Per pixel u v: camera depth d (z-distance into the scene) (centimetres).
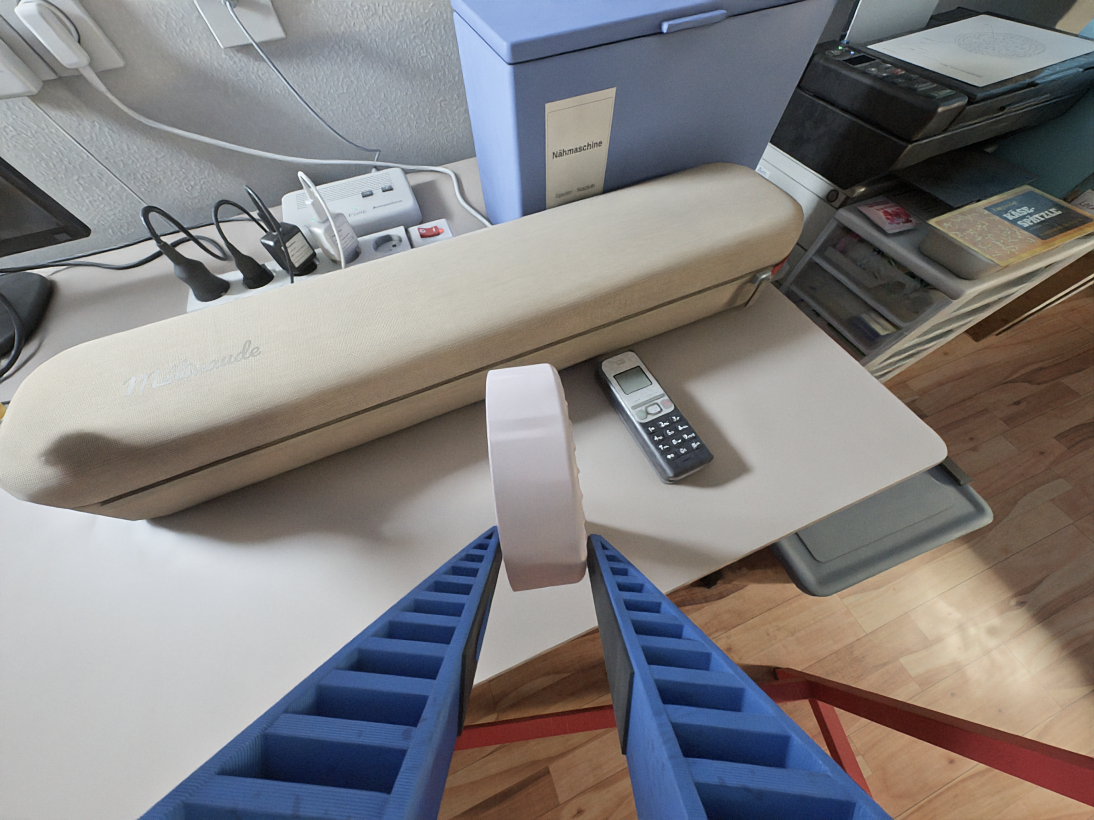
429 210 54.3
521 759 77.3
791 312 40.8
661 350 39.0
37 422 25.5
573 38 27.4
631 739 7.3
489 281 30.8
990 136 62.5
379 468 33.6
